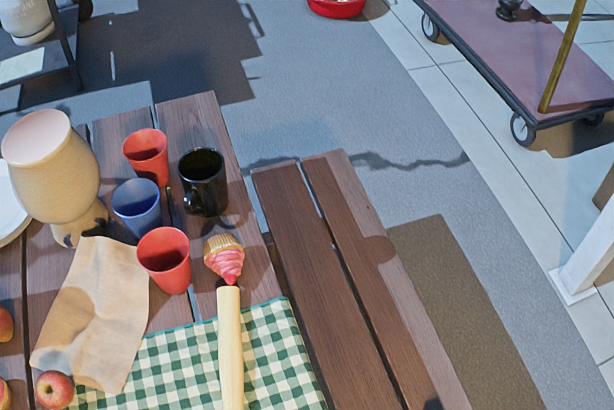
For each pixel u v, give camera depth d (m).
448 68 2.335
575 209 1.835
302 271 1.181
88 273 0.826
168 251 0.824
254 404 0.711
